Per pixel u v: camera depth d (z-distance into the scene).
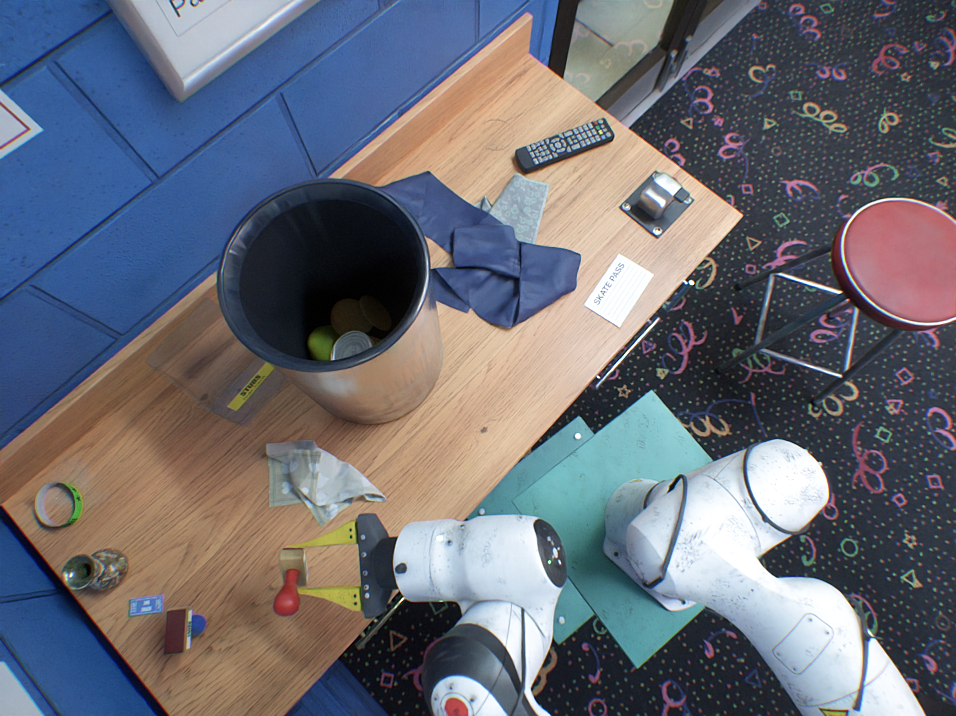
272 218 0.704
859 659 0.574
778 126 2.251
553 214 1.089
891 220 1.387
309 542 0.725
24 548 0.952
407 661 1.678
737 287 2.029
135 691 0.889
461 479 0.942
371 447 0.955
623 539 0.915
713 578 0.618
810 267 2.073
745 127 2.247
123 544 0.905
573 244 1.071
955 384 1.951
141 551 0.902
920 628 1.724
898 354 1.980
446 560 0.607
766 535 0.637
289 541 0.910
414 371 0.793
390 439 0.959
